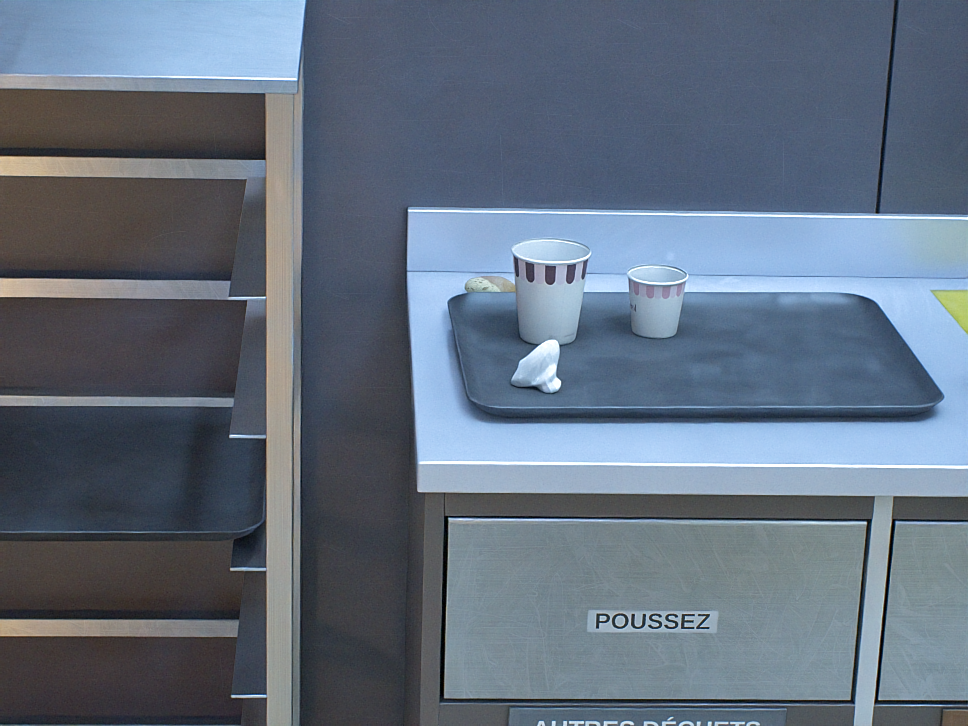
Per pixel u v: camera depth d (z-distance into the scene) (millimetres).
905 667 2245
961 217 2627
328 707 2815
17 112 2550
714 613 2216
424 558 2180
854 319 2498
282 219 2156
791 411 2225
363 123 2572
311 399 2680
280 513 2256
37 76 2096
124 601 2755
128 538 2309
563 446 2158
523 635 2214
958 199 2634
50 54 2165
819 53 2570
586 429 2198
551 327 2384
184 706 2806
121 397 2630
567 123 2583
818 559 2202
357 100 2563
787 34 2561
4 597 2746
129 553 2734
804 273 2639
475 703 2235
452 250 2610
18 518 2355
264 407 2294
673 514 2177
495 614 2206
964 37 2571
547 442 2166
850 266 2638
